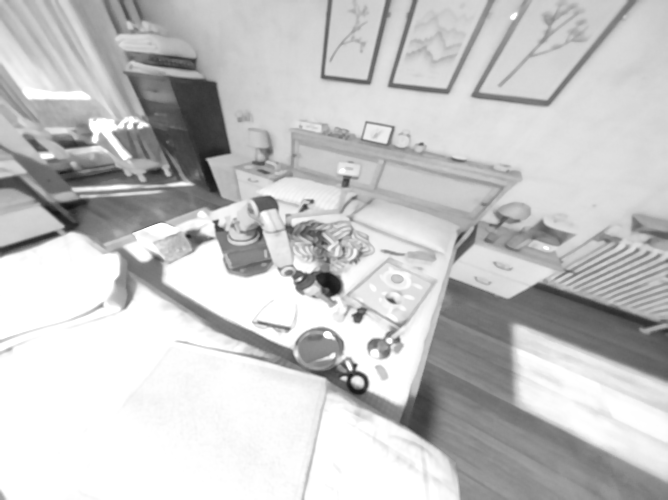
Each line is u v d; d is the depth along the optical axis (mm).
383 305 912
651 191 1159
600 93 1033
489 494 830
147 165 2554
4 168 1395
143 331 638
